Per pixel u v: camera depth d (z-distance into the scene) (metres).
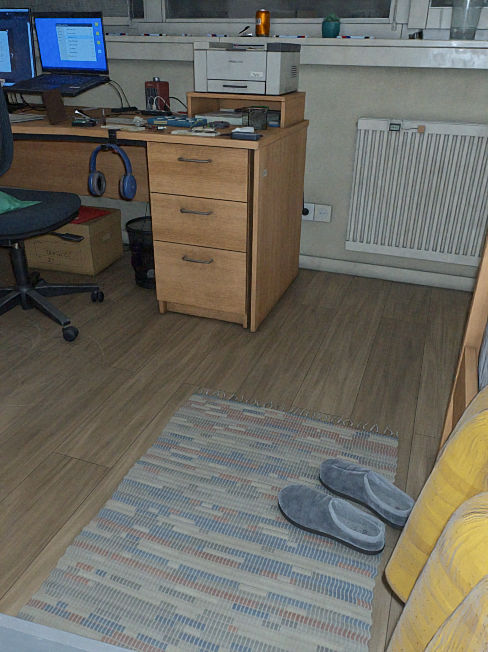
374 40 2.224
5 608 1.090
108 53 2.634
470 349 1.291
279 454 1.514
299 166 2.393
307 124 2.393
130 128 1.984
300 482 1.415
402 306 2.416
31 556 1.201
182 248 2.108
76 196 2.136
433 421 1.667
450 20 2.261
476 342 1.300
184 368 1.916
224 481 1.414
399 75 2.297
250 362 1.961
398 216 2.450
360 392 1.802
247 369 1.918
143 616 1.076
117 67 2.701
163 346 2.055
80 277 2.651
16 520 1.291
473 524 0.604
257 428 1.614
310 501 1.271
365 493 1.320
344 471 1.372
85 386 1.804
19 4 2.690
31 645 0.793
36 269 2.734
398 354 2.032
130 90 2.730
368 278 2.707
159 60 2.615
